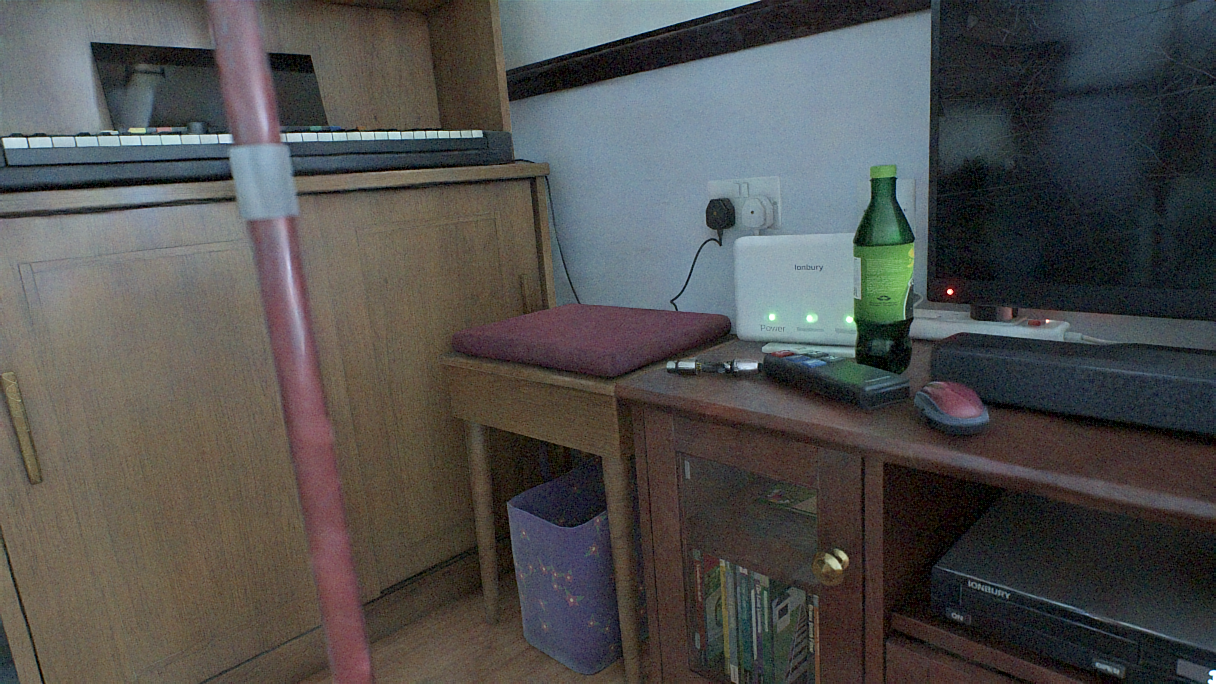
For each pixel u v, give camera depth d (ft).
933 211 2.826
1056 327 2.805
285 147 1.051
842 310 2.999
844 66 3.502
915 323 3.128
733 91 3.970
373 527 3.985
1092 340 2.760
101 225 2.953
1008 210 2.622
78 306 2.927
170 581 3.266
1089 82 2.362
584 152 4.892
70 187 3.026
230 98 1.005
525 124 5.263
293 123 4.373
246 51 0.996
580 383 3.141
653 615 3.081
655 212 4.554
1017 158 2.565
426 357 4.106
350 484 3.817
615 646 3.756
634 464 4.566
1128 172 2.333
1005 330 2.881
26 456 2.832
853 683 2.414
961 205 2.740
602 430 3.160
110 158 2.959
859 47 3.431
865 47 3.411
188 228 3.171
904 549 2.345
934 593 2.229
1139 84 2.266
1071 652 1.983
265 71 1.020
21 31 3.466
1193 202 2.226
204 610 3.379
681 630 2.974
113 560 3.103
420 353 4.077
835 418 2.288
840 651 2.425
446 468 4.274
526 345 3.437
